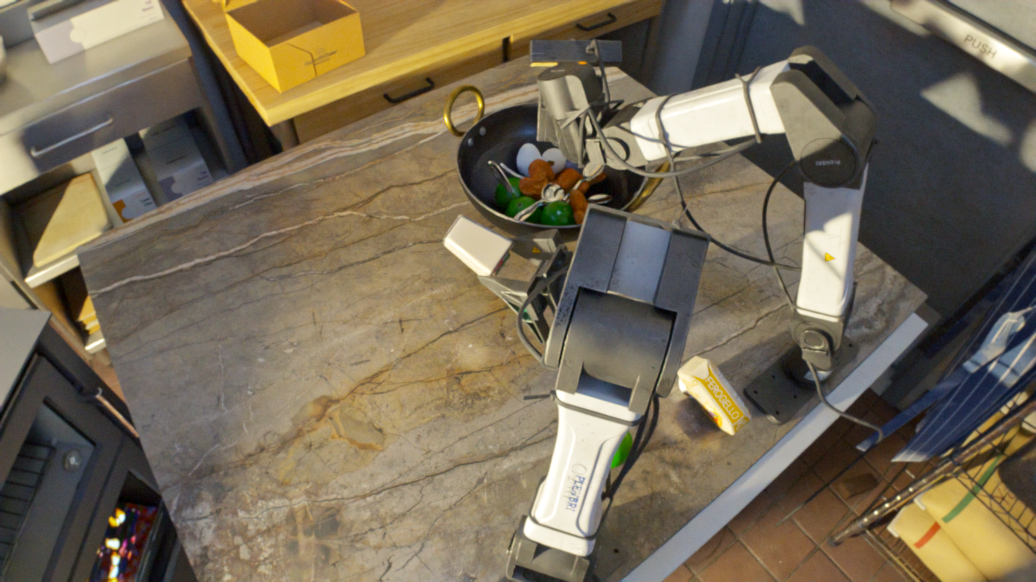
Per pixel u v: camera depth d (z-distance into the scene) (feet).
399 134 3.756
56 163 4.131
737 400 2.495
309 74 3.903
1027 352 2.795
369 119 3.842
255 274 3.054
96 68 4.036
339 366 2.750
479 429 2.591
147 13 4.350
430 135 3.758
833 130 1.817
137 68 4.114
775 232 3.357
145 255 3.108
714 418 2.518
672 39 6.119
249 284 3.014
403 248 3.190
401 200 3.404
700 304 3.033
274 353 2.777
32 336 2.514
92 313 5.418
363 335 2.856
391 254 3.162
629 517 2.380
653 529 2.353
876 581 4.877
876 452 5.618
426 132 3.775
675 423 2.635
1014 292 3.480
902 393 5.722
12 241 4.726
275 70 3.707
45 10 3.940
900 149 5.020
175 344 2.783
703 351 2.865
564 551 1.847
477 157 3.348
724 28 5.530
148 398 2.605
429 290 3.029
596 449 1.536
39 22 3.981
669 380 1.343
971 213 4.736
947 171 4.753
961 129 4.493
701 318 2.981
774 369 2.776
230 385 2.666
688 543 2.331
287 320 2.891
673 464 2.520
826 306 2.348
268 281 3.029
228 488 2.381
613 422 1.466
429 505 2.383
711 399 2.472
